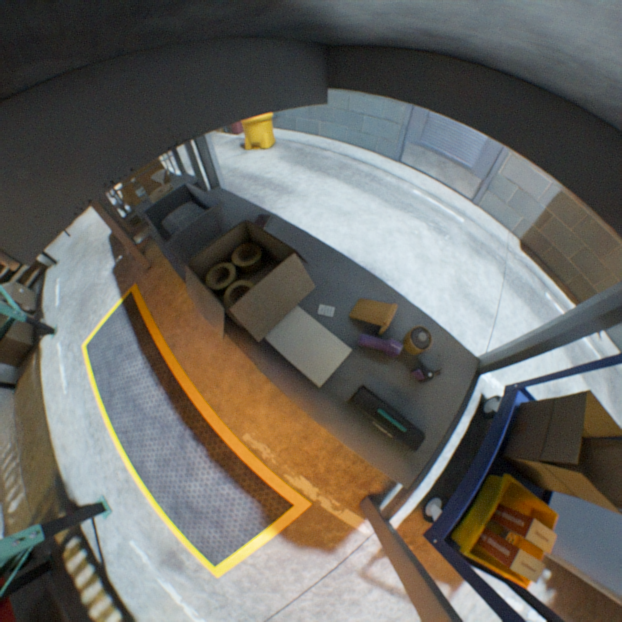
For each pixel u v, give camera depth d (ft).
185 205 3.016
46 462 1.397
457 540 0.950
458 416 1.684
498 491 1.019
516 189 3.217
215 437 2.105
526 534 0.564
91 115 0.268
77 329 2.681
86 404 2.062
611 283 2.115
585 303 0.782
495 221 4.287
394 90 0.708
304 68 0.675
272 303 1.884
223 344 2.673
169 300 2.976
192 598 0.945
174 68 0.344
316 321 2.010
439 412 1.692
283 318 2.021
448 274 3.251
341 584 1.212
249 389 2.425
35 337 2.510
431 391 1.790
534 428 1.194
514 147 0.529
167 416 2.161
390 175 4.813
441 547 0.920
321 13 0.231
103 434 1.901
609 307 0.488
